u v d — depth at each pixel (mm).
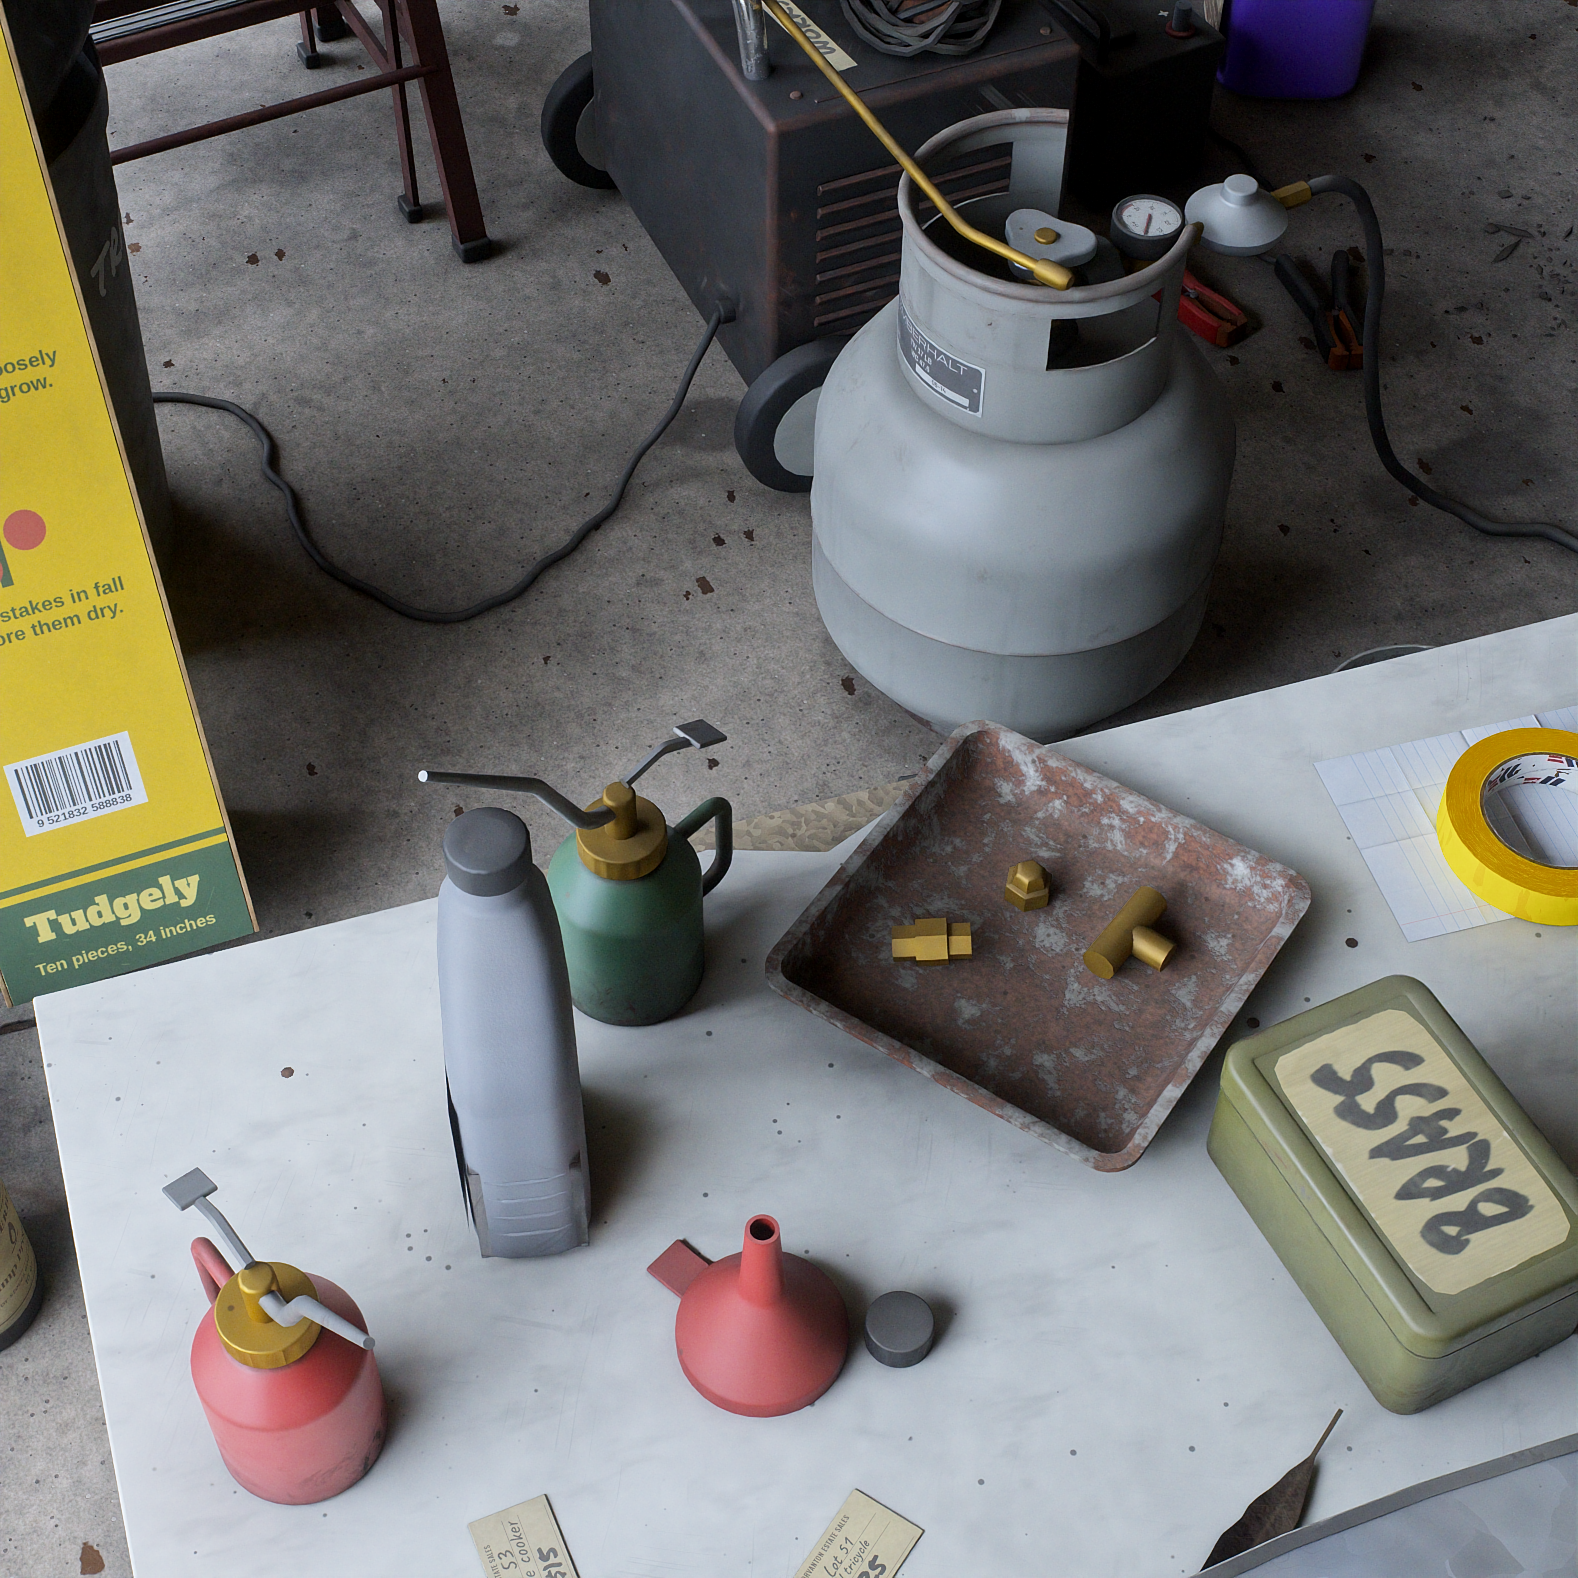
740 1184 1231
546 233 2395
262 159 2463
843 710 2022
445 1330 1180
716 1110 1258
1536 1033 1292
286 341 2294
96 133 1760
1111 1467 1141
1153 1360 1175
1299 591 2111
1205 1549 1117
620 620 2081
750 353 2135
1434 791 1391
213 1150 1240
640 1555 1113
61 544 1616
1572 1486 808
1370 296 1979
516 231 2396
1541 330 2324
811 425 2107
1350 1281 1142
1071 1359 1175
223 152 2469
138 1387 1160
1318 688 1439
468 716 2014
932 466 1766
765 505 2168
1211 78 2374
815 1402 1160
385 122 2502
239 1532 1117
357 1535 1117
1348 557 2137
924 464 1769
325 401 2244
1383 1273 1115
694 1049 1280
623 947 1233
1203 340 2309
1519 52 2600
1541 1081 1274
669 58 2085
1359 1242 1125
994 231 1847
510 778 1117
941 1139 1249
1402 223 2420
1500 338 2316
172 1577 1103
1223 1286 1199
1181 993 1303
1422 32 2620
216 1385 1067
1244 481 2193
